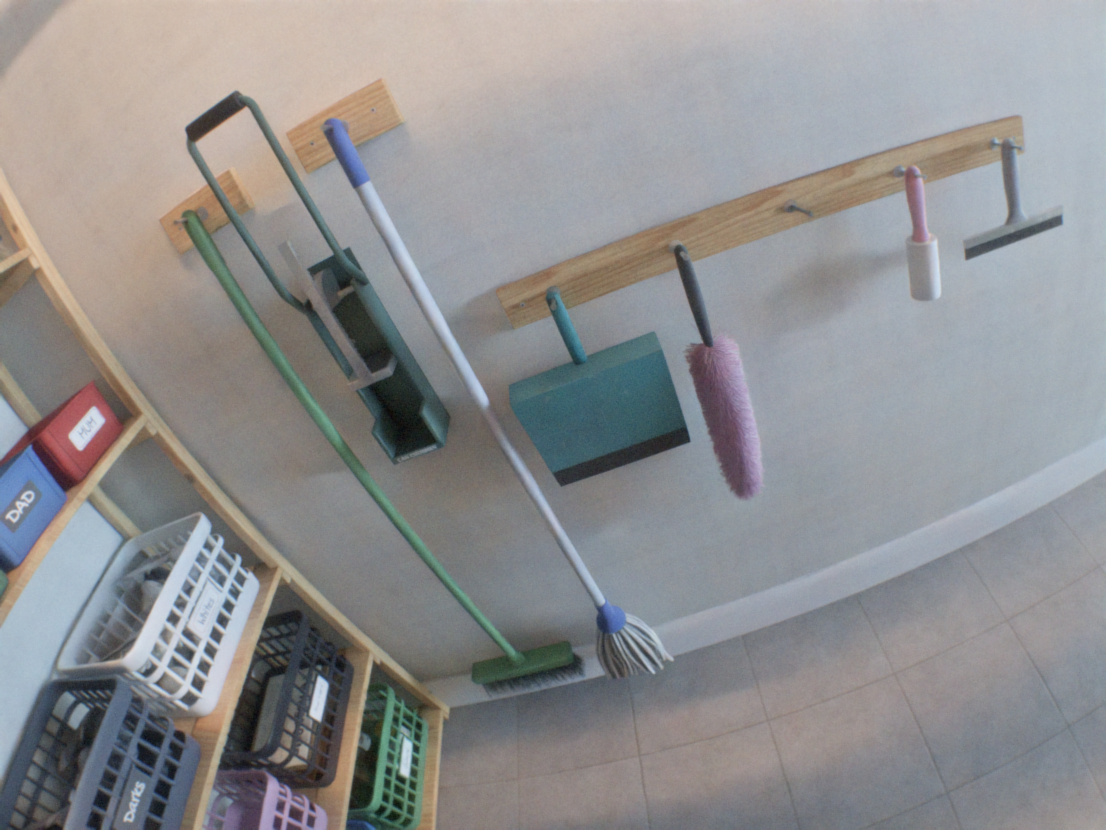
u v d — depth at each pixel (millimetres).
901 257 836
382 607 1250
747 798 1023
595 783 1185
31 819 496
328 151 687
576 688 1430
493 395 941
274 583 1058
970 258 763
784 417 1005
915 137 722
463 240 792
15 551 548
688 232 786
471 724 1441
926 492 1160
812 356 935
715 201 779
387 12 607
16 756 543
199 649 823
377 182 734
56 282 718
